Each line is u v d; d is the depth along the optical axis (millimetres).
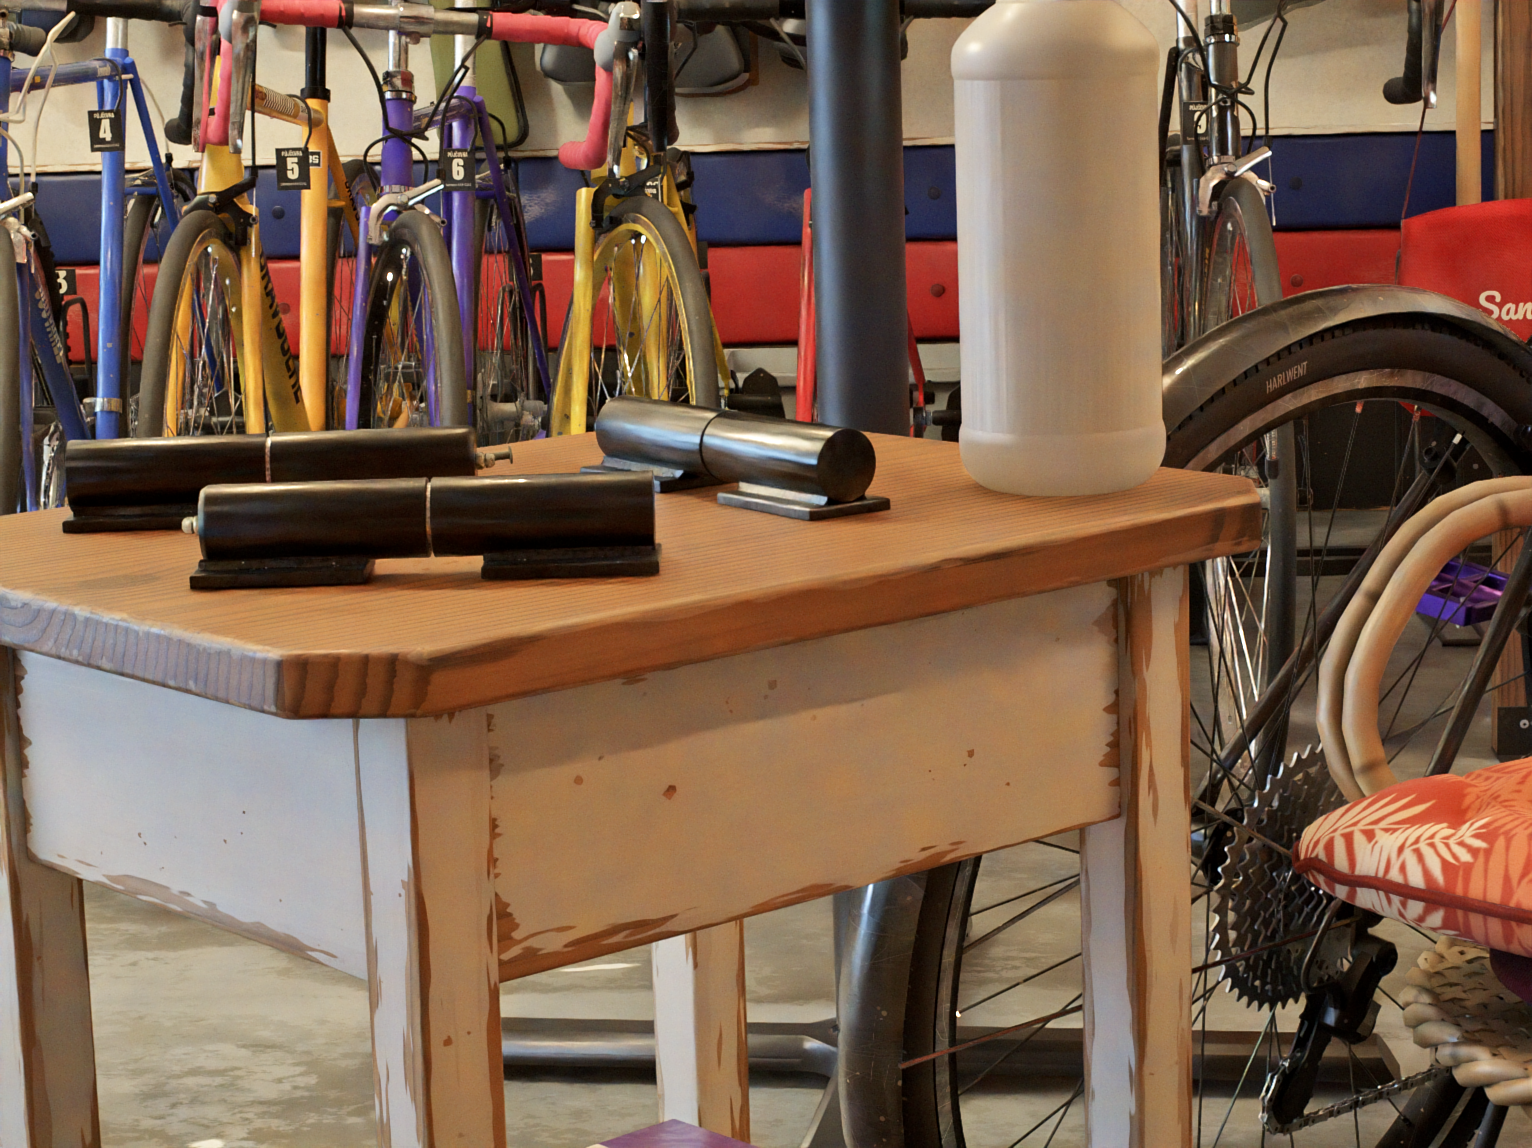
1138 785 1410
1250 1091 2725
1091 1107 1456
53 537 1385
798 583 1234
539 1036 2807
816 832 1304
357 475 1399
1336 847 1790
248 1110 2758
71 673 1354
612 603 1198
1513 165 3703
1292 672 2152
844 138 2621
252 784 1260
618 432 1481
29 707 1385
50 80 3608
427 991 1180
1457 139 3720
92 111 4150
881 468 1501
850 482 1373
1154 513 1358
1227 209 3573
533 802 1212
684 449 1440
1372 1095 2151
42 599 1251
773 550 1297
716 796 1268
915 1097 1871
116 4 3612
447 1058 1189
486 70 5371
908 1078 1864
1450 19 5412
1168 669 1414
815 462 1363
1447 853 1738
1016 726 1370
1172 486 1422
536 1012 2997
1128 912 1422
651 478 1257
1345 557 4977
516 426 4875
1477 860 1723
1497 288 3677
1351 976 2017
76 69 3980
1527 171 3703
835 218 2635
